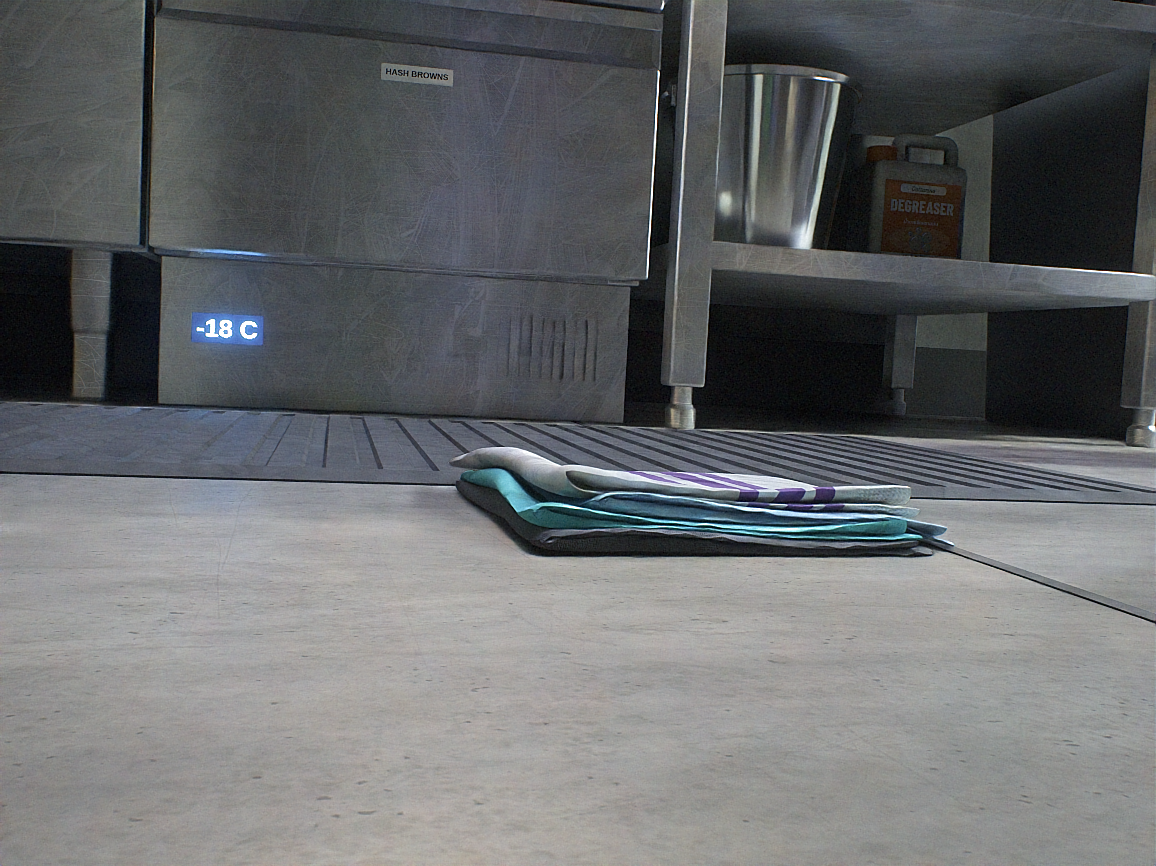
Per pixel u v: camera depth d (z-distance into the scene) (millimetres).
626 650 277
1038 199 1722
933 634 311
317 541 405
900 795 191
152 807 170
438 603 317
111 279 1141
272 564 359
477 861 158
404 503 516
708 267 1200
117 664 242
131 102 1064
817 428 1364
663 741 212
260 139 1090
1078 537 523
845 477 703
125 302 1736
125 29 1058
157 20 1063
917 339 2005
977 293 1338
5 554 353
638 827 172
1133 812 189
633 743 210
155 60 1065
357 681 239
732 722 225
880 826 178
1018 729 231
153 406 1110
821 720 230
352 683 238
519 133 1139
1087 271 1290
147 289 1741
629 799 183
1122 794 197
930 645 298
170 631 272
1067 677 273
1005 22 1274
